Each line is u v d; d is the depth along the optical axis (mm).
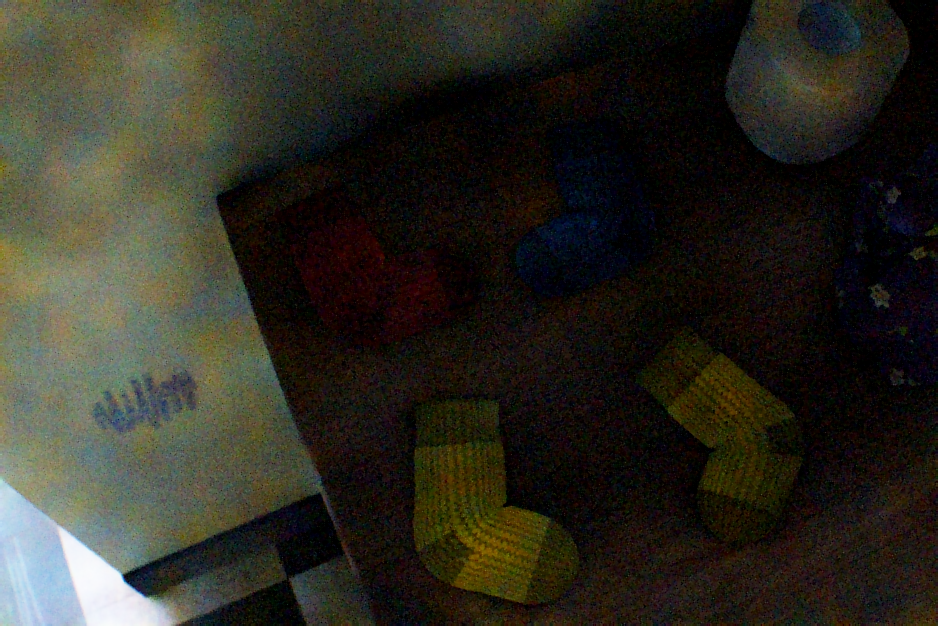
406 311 716
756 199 811
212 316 910
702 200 803
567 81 823
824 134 795
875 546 724
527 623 665
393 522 674
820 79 751
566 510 697
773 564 707
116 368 898
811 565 711
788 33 762
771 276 788
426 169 773
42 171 640
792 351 768
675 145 817
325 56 697
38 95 582
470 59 780
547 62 831
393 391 706
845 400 761
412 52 740
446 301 724
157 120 662
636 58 843
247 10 620
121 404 956
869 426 756
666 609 684
